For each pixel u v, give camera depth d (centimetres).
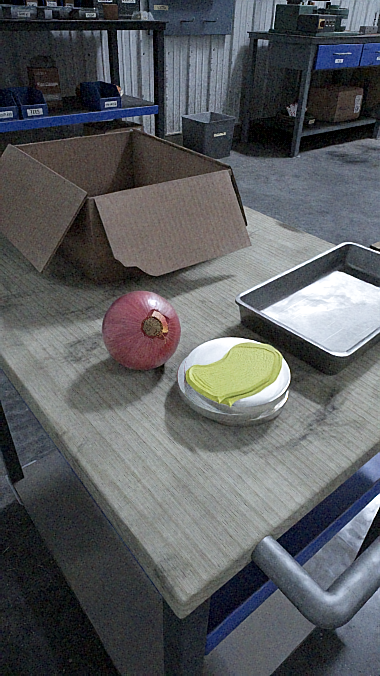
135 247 55.1
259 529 33.1
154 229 56.4
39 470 108.3
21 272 62.7
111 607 84.4
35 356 48.2
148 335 42.8
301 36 342.0
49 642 91.8
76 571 89.5
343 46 358.6
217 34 362.2
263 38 369.4
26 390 44.2
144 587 87.5
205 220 60.4
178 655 40.1
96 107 276.5
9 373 47.4
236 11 367.4
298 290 60.0
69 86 314.6
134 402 43.1
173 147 71.7
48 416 41.4
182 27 341.1
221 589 49.9
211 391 39.7
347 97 419.0
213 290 60.3
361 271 64.8
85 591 86.6
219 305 57.4
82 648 91.2
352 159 389.9
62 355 48.5
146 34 330.8
